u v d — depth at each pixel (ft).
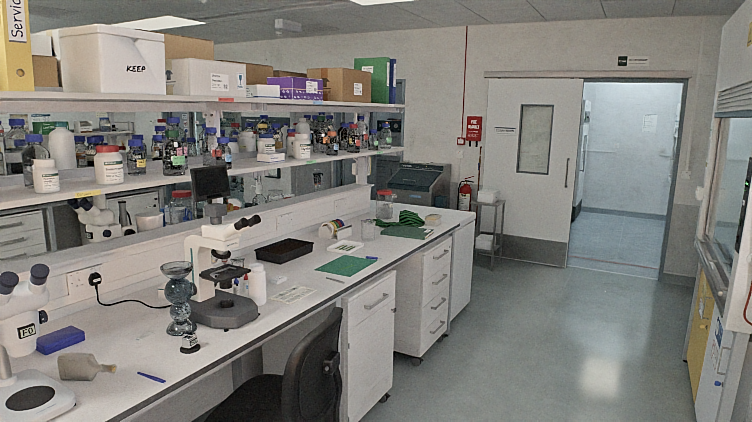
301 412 4.984
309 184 20.911
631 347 11.608
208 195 5.751
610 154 26.835
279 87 8.310
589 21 16.112
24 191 4.924
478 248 17.580
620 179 26.792
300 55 22.112
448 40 18.632
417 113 19.777
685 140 15.307
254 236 8.936
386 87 10.822
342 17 17.075
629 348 11.558
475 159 18.907
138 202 16.068
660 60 15.275
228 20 17.957
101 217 6.684
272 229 9.364
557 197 17.420
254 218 5.644
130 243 6.659
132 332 5.589
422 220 11.427
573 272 17.236
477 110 18.543
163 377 4.665
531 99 17.296
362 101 10.008
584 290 15.460
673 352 11.338
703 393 8.135
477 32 18.036
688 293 15.233
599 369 10.586
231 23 18.453
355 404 8.084
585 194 27.837
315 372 5.141
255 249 8.462
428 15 16.425
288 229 9.794
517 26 17.296
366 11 15.962
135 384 4.521
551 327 12.725
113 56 5.236
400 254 8.963
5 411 3.836
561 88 16.734
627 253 19.719
